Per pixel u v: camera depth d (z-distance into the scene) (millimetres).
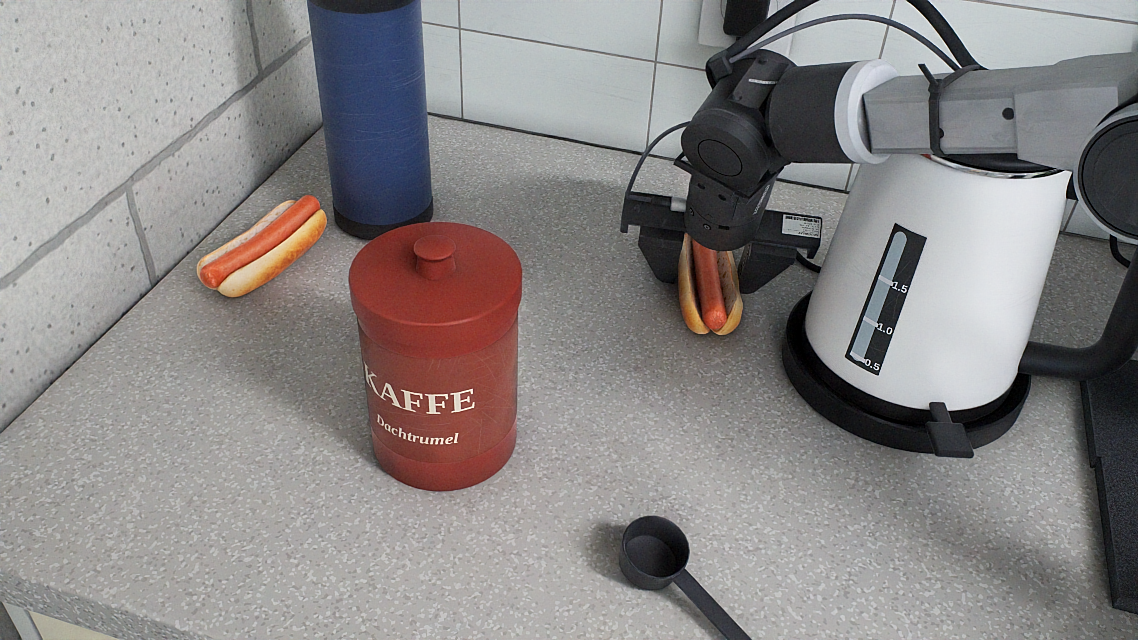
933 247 632
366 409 720
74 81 699
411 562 619
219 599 594
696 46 929
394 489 664
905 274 650
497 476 676
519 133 1037
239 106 900
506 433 663
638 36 940
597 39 954
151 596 594
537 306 818
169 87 799
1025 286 649
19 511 638
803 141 580
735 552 635
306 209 848
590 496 666
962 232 620
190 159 847
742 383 757
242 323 787
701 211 708
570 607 599
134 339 768
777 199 958
